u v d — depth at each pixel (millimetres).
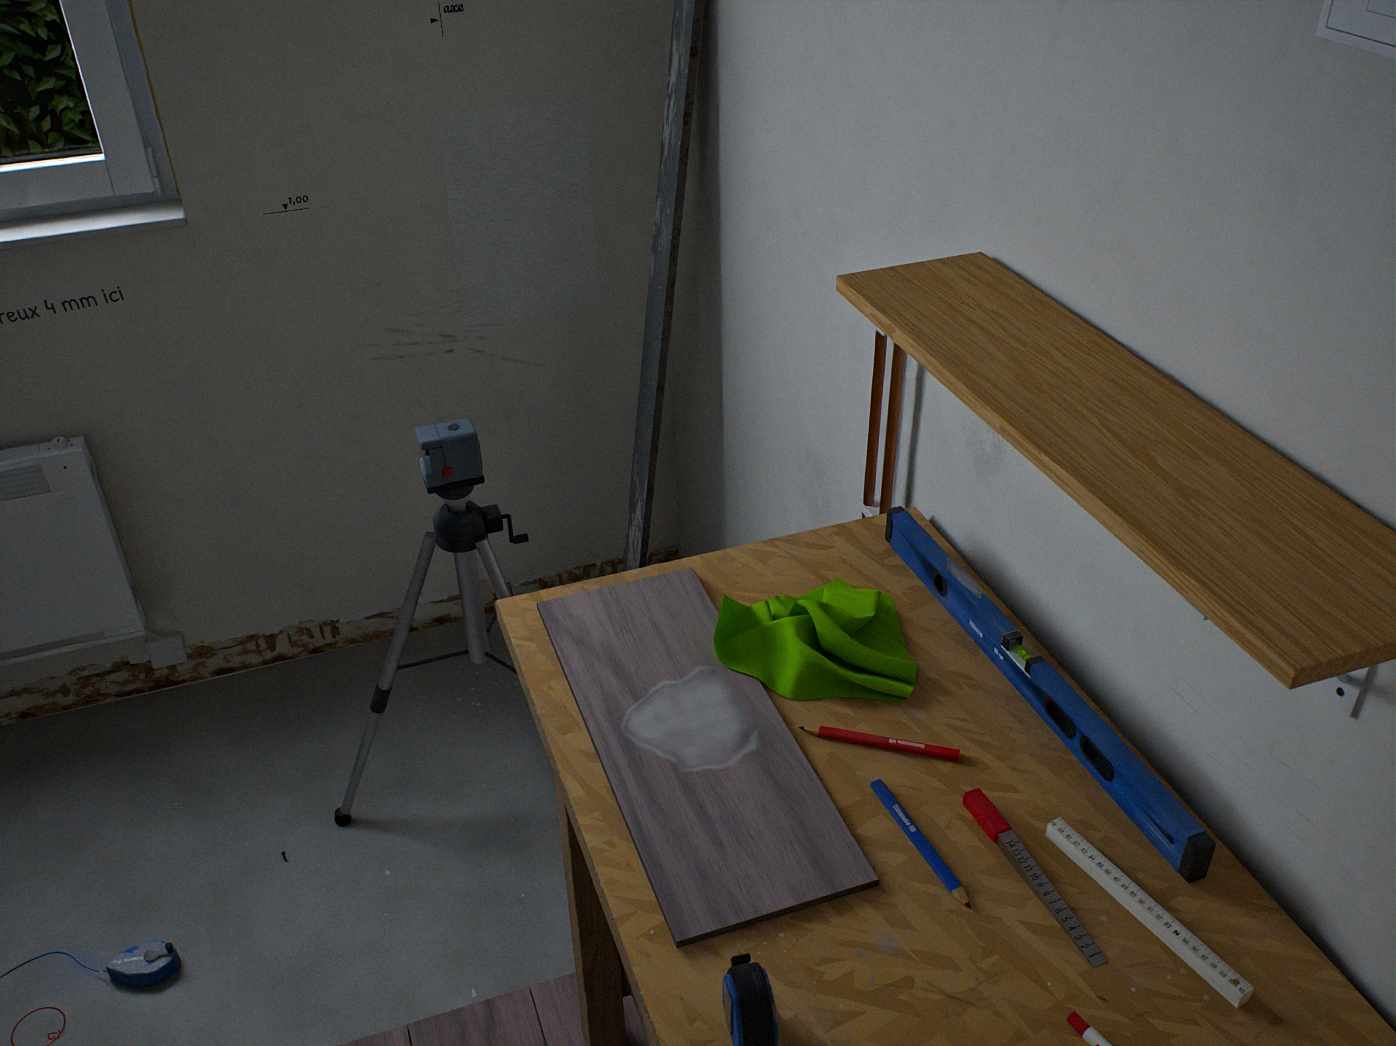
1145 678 1293
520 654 1446
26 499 2289
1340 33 902
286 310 2351
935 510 1667
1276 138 980
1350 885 1071
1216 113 1035
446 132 2273
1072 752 1300
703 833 1209
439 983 2090
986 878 1170
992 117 1349
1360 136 905
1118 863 1182
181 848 2343
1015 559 1494
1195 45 1042
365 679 2721
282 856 2322
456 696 2671
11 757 2543
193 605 2622
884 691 1367
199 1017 2048
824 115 1741
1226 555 916
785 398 2108
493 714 2623
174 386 2357
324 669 2752
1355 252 931
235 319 2328
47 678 2597
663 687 1382
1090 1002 1061
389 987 2086
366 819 2391
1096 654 1370
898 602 1514
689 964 1098
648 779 1269
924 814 1236
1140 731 1321
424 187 2315
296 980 2102
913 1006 1060
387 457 2590
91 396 2314
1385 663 984
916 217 1552
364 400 2503
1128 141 1147
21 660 2461
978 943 1111
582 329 2583
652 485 2522
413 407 2548
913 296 1308
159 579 2563
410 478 2635
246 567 2616
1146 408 1100
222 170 2179
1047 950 1104
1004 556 1518
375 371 2478
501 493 2731
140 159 2187
